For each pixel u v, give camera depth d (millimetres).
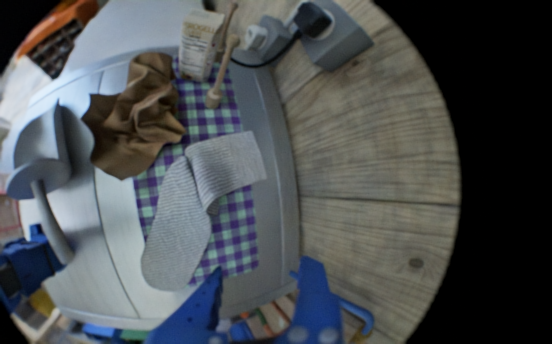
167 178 156
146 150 151
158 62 122
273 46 160
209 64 137
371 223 108
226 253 185
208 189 141
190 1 254
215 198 140
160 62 122
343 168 147
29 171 60
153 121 142
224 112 183
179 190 155
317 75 142
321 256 194
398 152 67
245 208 191
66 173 119
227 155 180
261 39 160
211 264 181
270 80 204
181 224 165
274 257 205
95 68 134
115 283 150
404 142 57
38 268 60
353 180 133
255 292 199
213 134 180
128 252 157
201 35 91
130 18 210
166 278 163
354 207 135
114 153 149
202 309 50
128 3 189
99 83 140
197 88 174
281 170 205
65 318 531
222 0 270
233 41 74
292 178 211
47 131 115
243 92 191
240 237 190
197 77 159
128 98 123
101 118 114
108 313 142
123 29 212
